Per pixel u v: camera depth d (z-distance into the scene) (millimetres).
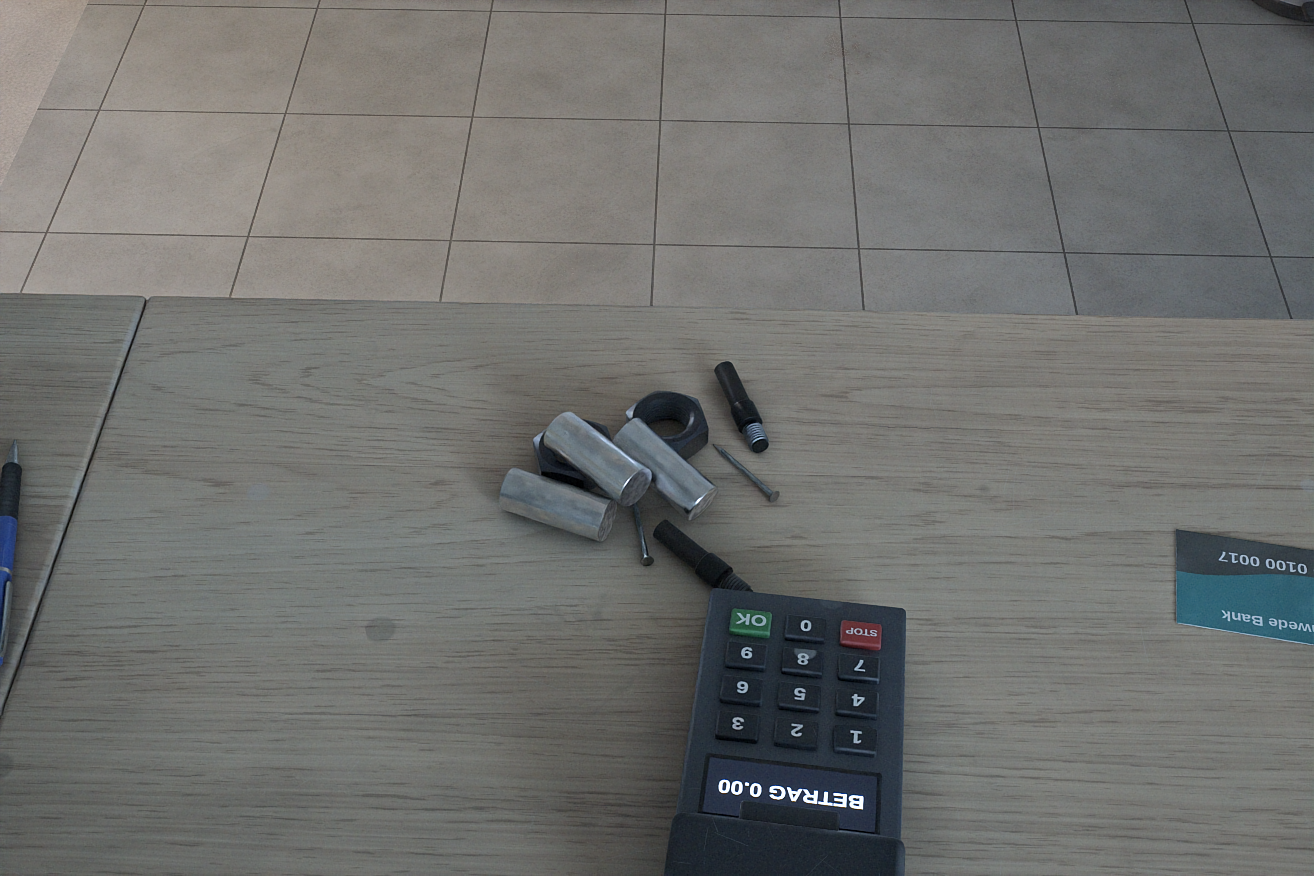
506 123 2602
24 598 728
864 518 759
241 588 732
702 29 2779
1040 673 702
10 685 700
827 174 2516
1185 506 765
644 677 700
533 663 705
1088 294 2334
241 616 721
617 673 701
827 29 2779
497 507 764
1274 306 2318
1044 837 649
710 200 2474
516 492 746
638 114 2618
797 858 575
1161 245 2406
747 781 620
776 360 829
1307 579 735
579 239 2413
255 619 720
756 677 663
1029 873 639
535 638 714
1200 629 717
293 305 856
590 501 739
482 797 661
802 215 2451
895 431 796
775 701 653
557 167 2527
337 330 844
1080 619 721
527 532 754
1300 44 2751
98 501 766
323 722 685
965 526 756
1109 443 791
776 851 577
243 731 682
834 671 666
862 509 763
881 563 742
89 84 2671
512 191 2488
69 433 795
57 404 808
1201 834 650
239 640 713
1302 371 824
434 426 798
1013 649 710
